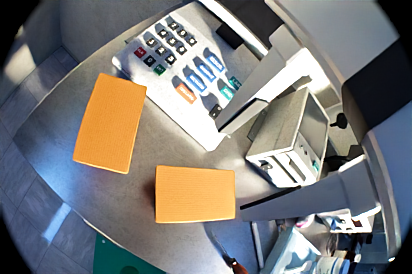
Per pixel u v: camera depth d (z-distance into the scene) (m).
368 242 0.712
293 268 0.397
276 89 0.087
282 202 0.074
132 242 0.269
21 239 0.644
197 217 0.268
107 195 0.269
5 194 0.653
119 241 0.259
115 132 0.236
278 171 0.384
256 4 0.286
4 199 0.639
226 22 0.339
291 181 0.382
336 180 0.055
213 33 0.374
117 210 0.271
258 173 0.428
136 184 0.296
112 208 0.268
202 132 0.349
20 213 0.693
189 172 0.277
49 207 0.825
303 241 0.441
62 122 0.251
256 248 0.379
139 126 0.319
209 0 0.314
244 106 0.095
